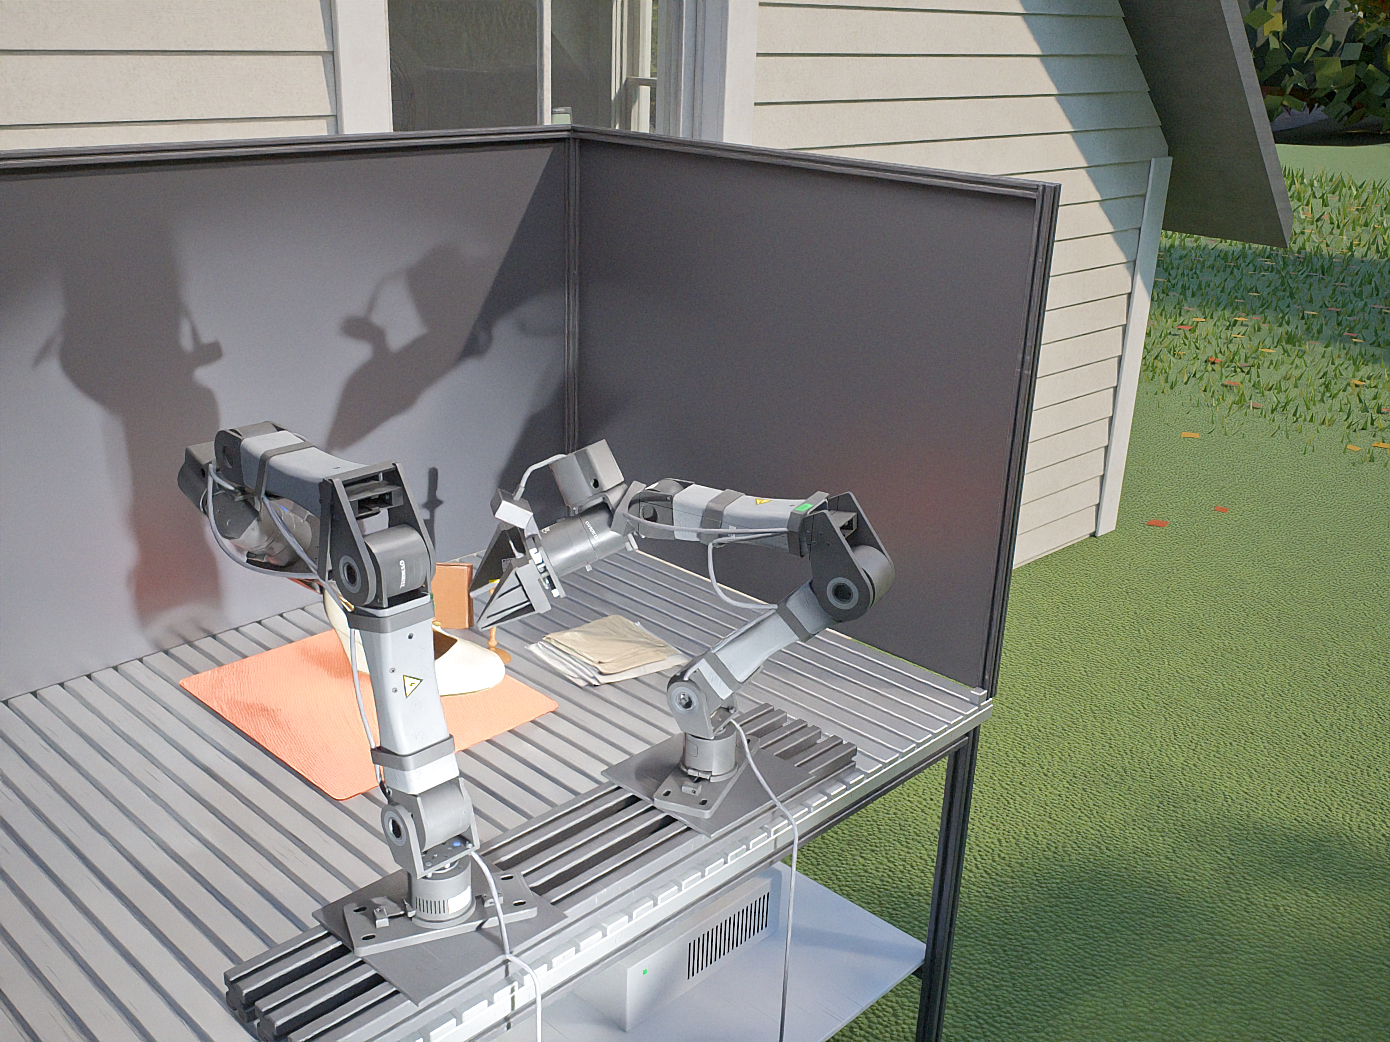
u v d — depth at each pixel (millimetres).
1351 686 3602
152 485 1953
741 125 2890
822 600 1477
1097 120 3876
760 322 2135
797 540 1466
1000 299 1824
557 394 2476
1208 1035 2339
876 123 3224
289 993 1290
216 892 1502
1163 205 4246
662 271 2262
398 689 1318
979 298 1846
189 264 1903
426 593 1330
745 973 2104
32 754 1751
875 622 2114
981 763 3168
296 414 2093
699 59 2839
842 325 2022
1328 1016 2394
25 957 1391
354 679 1335
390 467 1314
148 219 1844
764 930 2176
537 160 2297
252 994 1300
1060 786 3084
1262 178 4074
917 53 3249
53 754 1752
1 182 1696
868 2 3082
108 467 1898
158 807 1647
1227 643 3827
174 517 1991
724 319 2188
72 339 1813
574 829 1581
